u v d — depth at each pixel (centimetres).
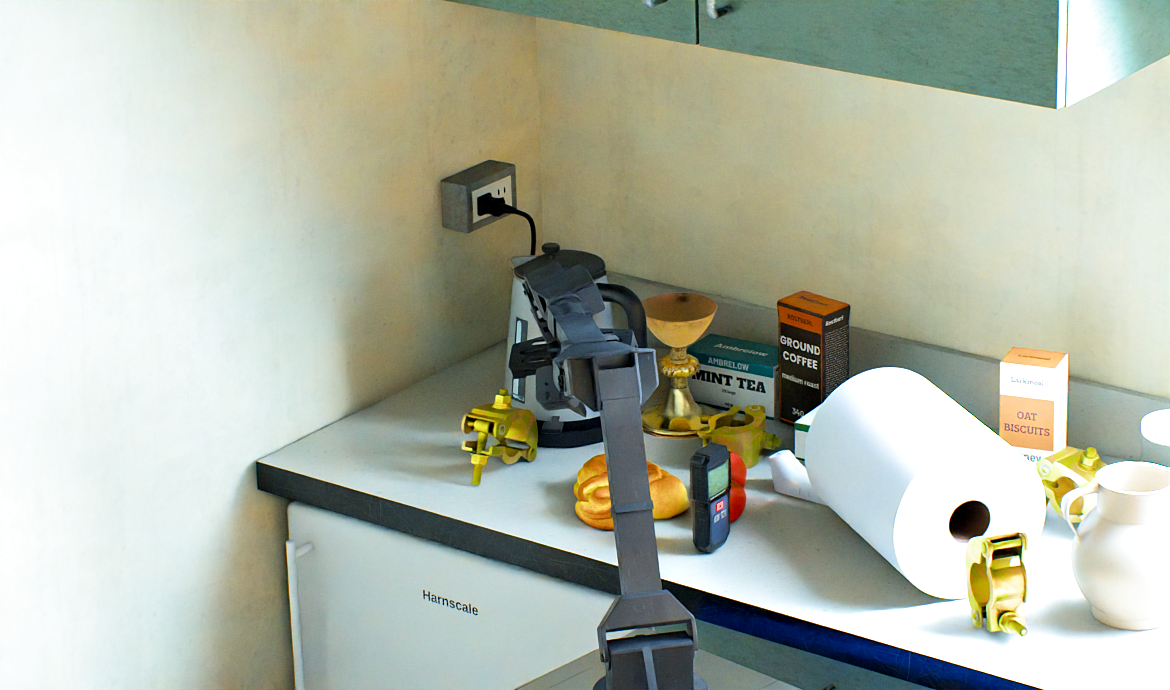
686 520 415.1
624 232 469.6
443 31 451.9
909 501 385.1
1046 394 412.4
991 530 390.3
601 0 416.9
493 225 469.0
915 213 438.8
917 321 443.7
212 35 415.8
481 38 458.8
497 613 422.1
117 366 413.5
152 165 411.7
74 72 398.0
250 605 442.6
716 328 462.4
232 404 432.1
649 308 441.6
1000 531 390.7
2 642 406.6
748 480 425.9
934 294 440.8
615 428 361.7
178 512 427.7
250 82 423.1
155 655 429.4
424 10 447.9
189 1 411.4
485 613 423.4
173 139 413.8
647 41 457.1
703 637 404.1
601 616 411.5
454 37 454.1
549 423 434.5
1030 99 383.6
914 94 433.3
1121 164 417.8
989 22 383.8
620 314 472.1
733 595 394.9
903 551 387.0
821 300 436.5
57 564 411.7
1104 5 385.9
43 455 406.1
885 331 447.4
